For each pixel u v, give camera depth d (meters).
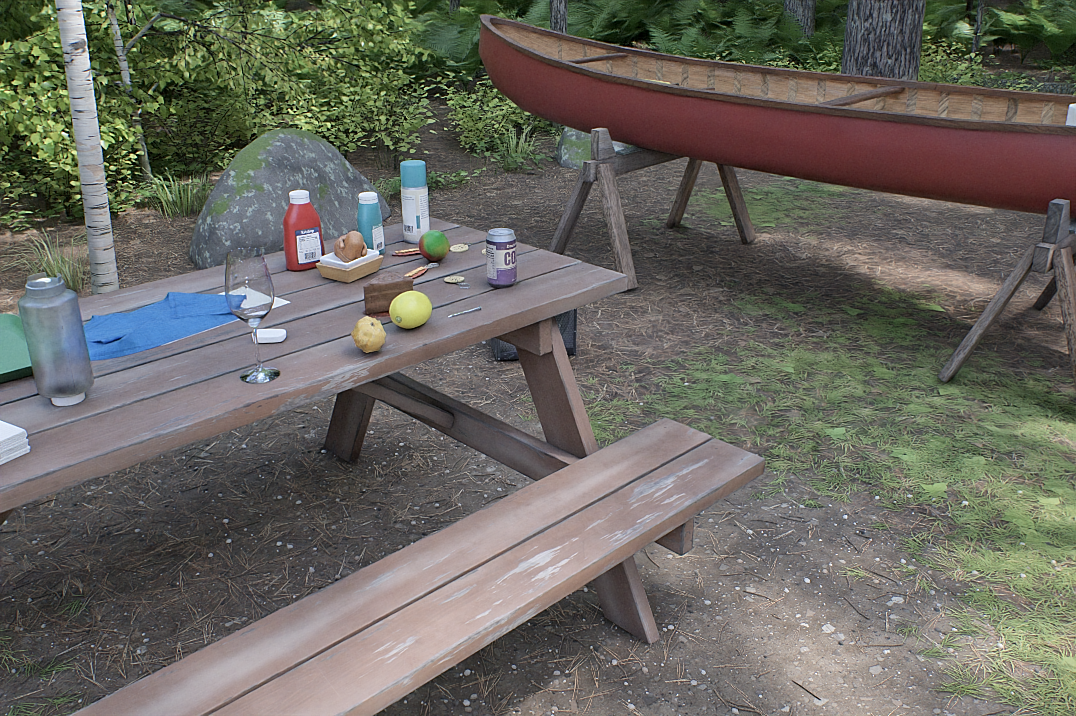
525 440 2.307
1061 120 3.855
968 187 3.439
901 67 6.757
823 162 3.729
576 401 2.215
